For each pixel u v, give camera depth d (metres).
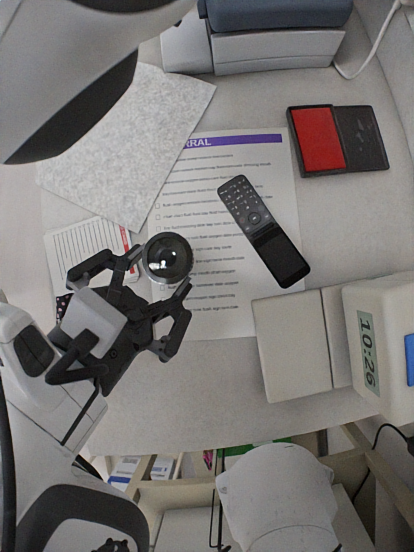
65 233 0.365
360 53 0.382
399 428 0.516
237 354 0.367
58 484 0.131
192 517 0.478
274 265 0.350
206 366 0.367
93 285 0.363
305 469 0.321
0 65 0.078
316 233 0.373
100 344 0.162
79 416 0.161
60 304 0.296
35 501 0.116
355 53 0.382
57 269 0.363
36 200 1.268
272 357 0.336
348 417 0.367
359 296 0.272
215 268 0.370
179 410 0.364
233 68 0.362
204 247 0.370
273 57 0.349
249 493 0.294
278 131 0.376
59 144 0.130
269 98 0.377
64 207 0.370
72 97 0.110
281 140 0.375
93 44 0.083
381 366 0.238
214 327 0.368
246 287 0.370
